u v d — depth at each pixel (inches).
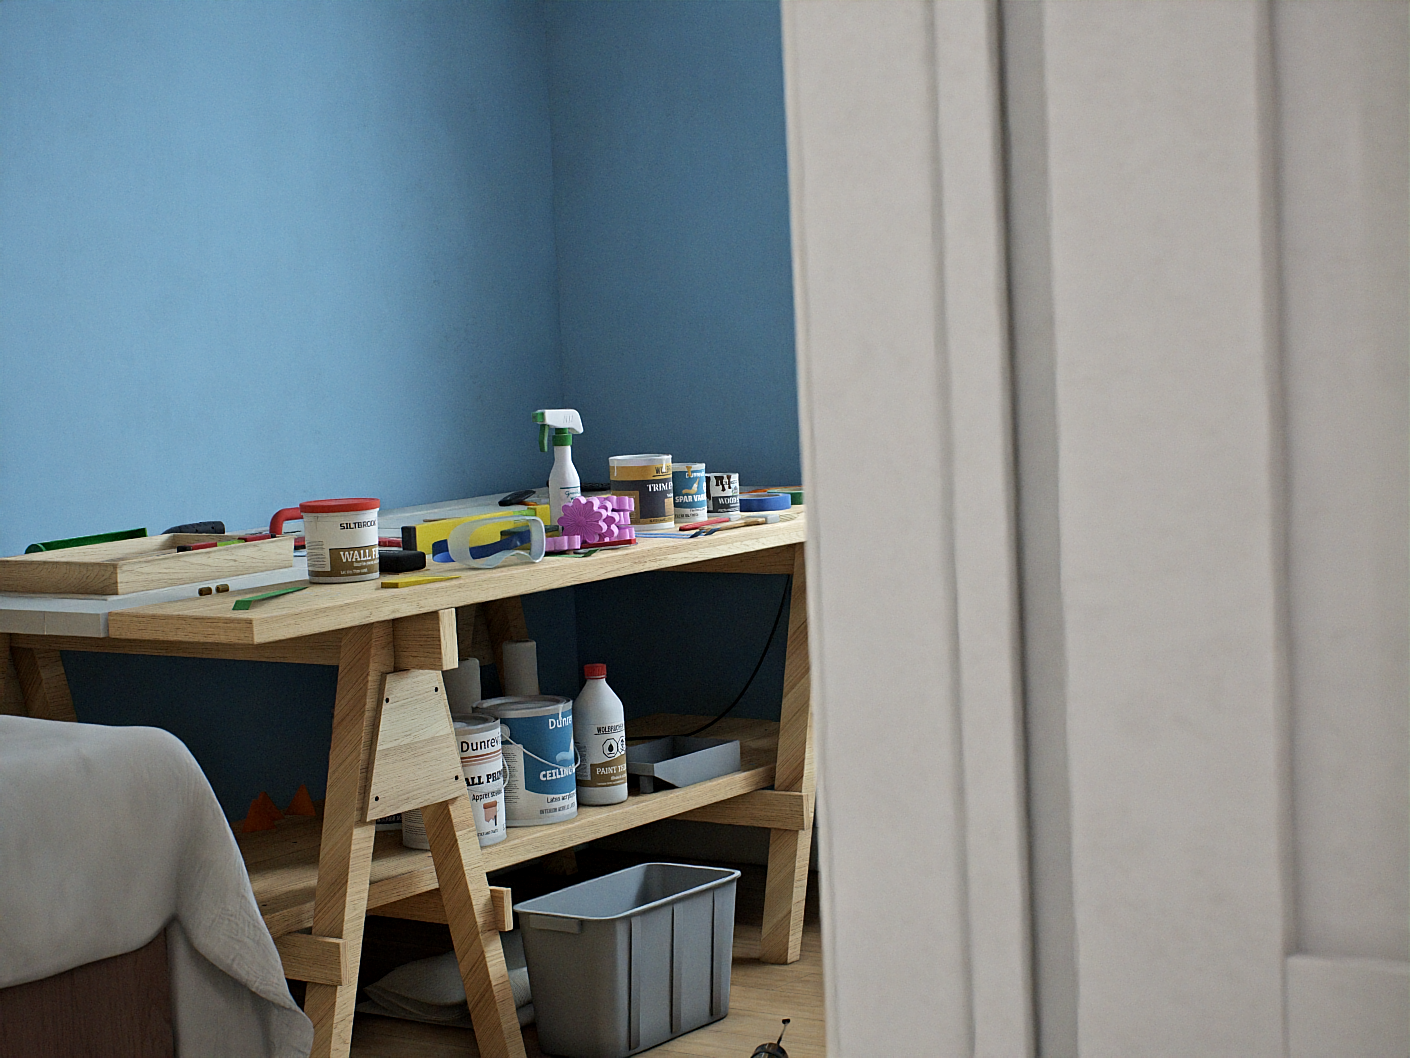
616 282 237.55
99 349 199.53
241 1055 110.52
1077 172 50.79
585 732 191.42
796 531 194.51
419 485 227.17
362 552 167.96
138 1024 106.13
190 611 156.63
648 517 192.30
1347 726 49.40
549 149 239.86
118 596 168.28
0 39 191.89
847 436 56.29
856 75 55.32
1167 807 51.02
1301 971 49.80
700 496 197.57
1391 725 48.91
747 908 219.00
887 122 55.02
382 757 165.27
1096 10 50.24
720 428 232.95
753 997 192.17
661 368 235.77
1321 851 49.93
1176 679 50.65
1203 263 49.51
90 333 198.83
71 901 101.37
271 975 106.98
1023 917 54.70
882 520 56.02
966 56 53.34
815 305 56.41
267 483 213.26
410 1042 184.87
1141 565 50.83
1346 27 48.10
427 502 227.98
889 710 56.38
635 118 234.69
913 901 56.51
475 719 183.73
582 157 238.26
